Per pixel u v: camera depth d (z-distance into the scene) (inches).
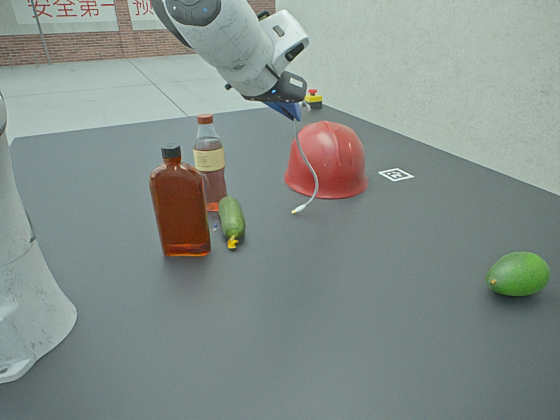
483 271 25.94
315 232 30.85
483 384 18.24
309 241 29.68
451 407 17.24
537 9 38.27
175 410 17.37
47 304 20.47
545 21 37.85
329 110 67.11
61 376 19.11
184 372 19.18
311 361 19.62
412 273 25.90
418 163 43.84
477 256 27.49
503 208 33.84
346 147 35.46
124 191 38.59
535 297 23.55
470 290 24.24
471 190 37.23
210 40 17.08
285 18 21.23
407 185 38.55
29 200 37.16
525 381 18.34
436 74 51.24
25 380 18.94
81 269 27.03
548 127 39.77
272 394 17.99
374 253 28.07
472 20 44.85
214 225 31.80
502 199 35.40
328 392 18.03
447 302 23.31
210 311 23.02
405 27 54.35
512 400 17.48
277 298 23.93
